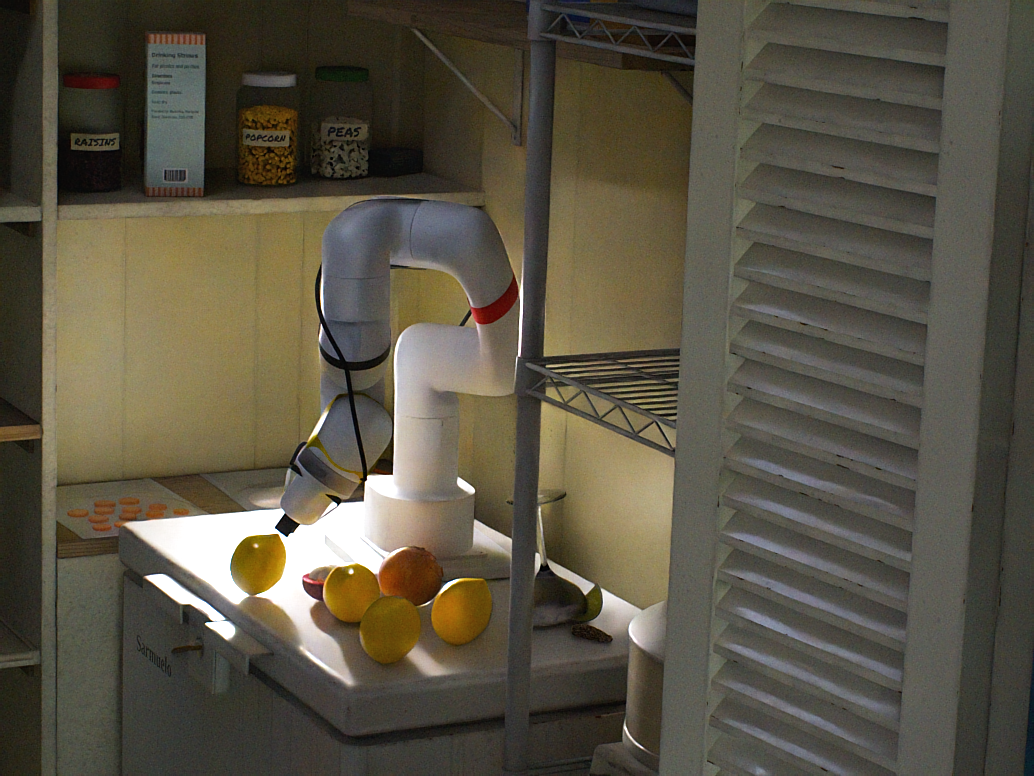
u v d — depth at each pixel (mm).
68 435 3832
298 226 3931
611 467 3470
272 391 3964
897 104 1687
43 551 3513
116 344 3838
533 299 2754
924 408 1660
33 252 3466
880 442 1720
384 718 2914
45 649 3541
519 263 3662
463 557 3343
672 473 3334
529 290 2754
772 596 1802
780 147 1764
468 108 3771
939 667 1669
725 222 1805
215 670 3179
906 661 1693
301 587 3259
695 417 1850
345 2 3895
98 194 3538
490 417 3768
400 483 3345
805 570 1772
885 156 1691
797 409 1765
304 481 3162
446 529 3328
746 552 1844
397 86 3956
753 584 1818
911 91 1653
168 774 3416
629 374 2728
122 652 3592
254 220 3897
